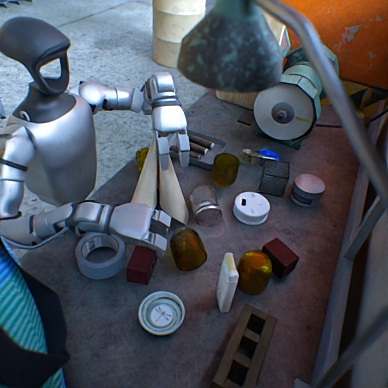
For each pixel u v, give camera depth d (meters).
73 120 0.860
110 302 0.752
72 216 0.701
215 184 1.069
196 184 1.061
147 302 0.741
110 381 0.640
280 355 0.701
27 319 0.490
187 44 0.448
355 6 1.445
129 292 0.773
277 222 0.972
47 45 0.701
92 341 0.689
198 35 0.438
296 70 1.190
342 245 0.905
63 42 0.729
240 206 0.956
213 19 0.429
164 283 0.797
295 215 0.999
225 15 0.422
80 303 0.745
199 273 0.825
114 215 0.703
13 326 0.421
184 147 0.880
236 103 1.452
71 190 0.941
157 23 3.538
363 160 0.314
